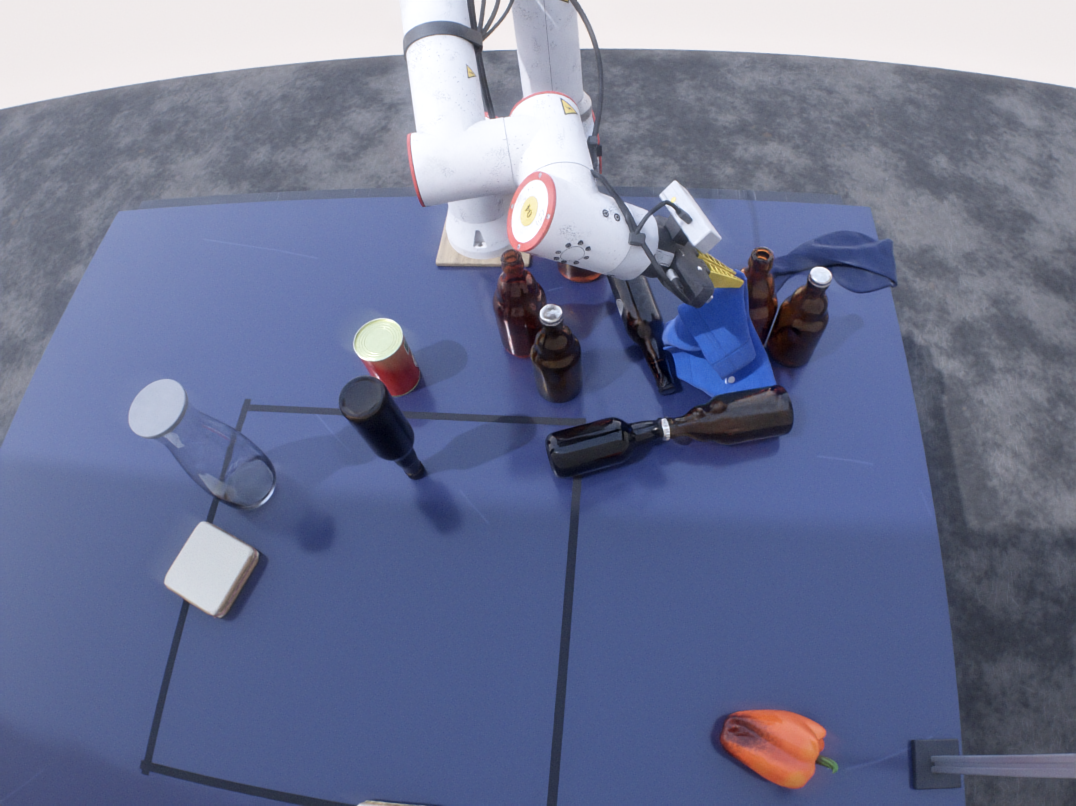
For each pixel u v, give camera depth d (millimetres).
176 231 1241
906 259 2120
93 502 955
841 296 1030
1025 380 1860
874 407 929
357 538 897
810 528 851
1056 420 1785
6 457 1012
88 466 989
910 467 879
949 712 719
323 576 873
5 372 2220
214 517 928
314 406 1008
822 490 876
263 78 2978
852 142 2421
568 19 816
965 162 2338
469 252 1103
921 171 2324
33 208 2703
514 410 975
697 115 2551
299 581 872
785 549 841
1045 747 1363
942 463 1758
